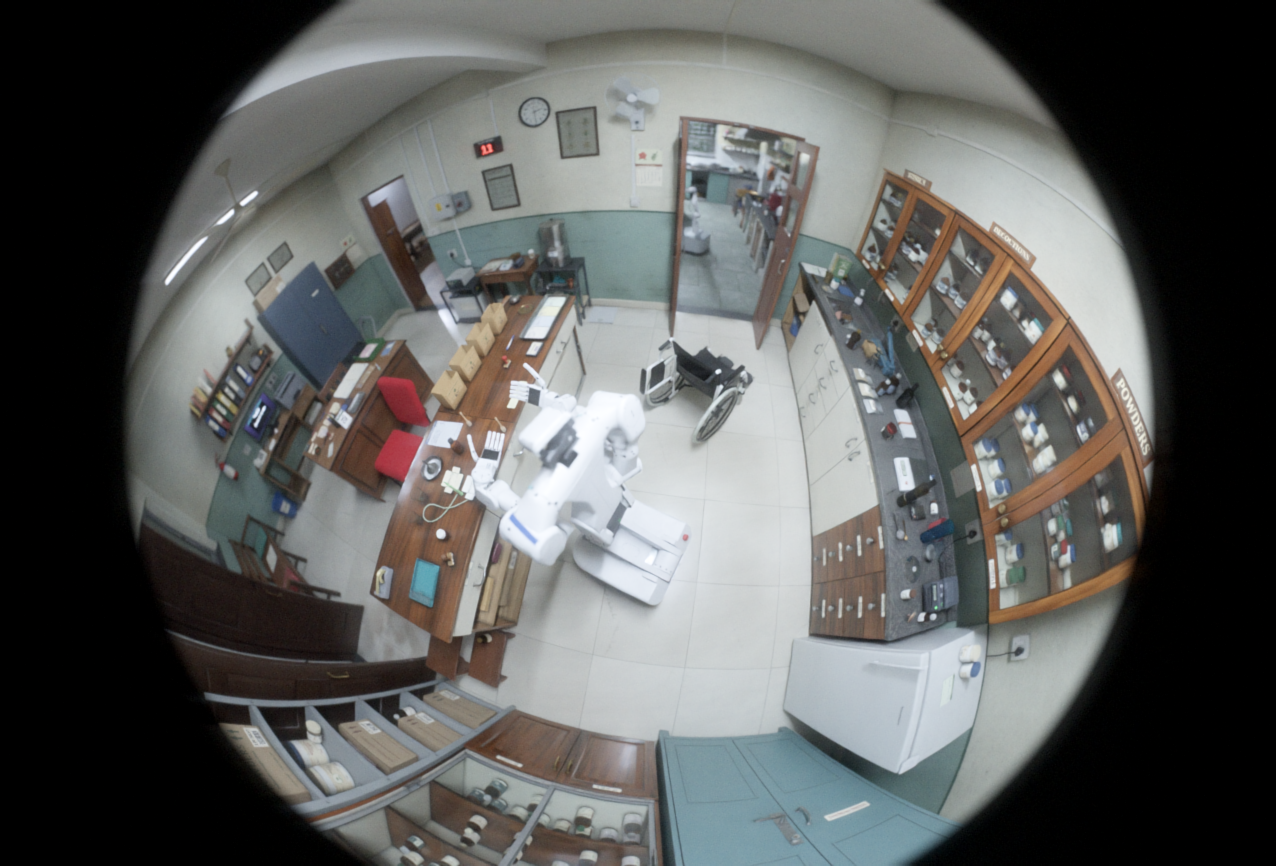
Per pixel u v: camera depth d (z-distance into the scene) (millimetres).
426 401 2550
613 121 1562
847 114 1022
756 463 2224
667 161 1841
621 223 2424
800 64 797
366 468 1795
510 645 1515
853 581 1199
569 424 674
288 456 1908
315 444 1496
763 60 872
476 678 1220
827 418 1869
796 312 2797
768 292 2521
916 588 845
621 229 2480
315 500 1960
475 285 2851
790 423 2415
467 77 1020
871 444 1289
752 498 2072
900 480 1130
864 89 746
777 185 3934
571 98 1371
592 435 775
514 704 1268
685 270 3795
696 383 2034
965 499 849
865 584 1090
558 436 694
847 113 1014
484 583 1344
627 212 2317
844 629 1115
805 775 520
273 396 1592
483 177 1976
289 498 1798
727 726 1184
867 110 897
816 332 2107
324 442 1498
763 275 3333
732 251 4204
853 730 567
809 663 1168
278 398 1560
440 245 2667
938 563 881
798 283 2555
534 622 1618
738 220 5145
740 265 3931
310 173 1061
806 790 406
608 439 977
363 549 1767
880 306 1732
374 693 651
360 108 604
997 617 325
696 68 1068
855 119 1027
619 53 1002
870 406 1396
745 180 5150
